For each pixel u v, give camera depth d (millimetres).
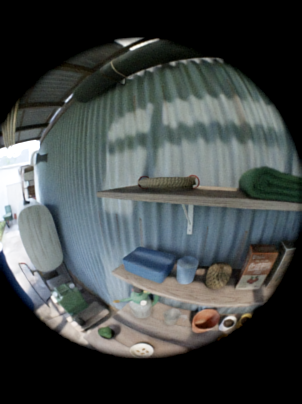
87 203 818
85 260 1062
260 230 306
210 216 434
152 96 447
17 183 4676
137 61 287
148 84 431
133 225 623
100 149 660
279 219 256
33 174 5741
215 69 246
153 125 476
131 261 443
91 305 1062
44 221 1028
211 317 357
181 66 314
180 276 362
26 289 882
